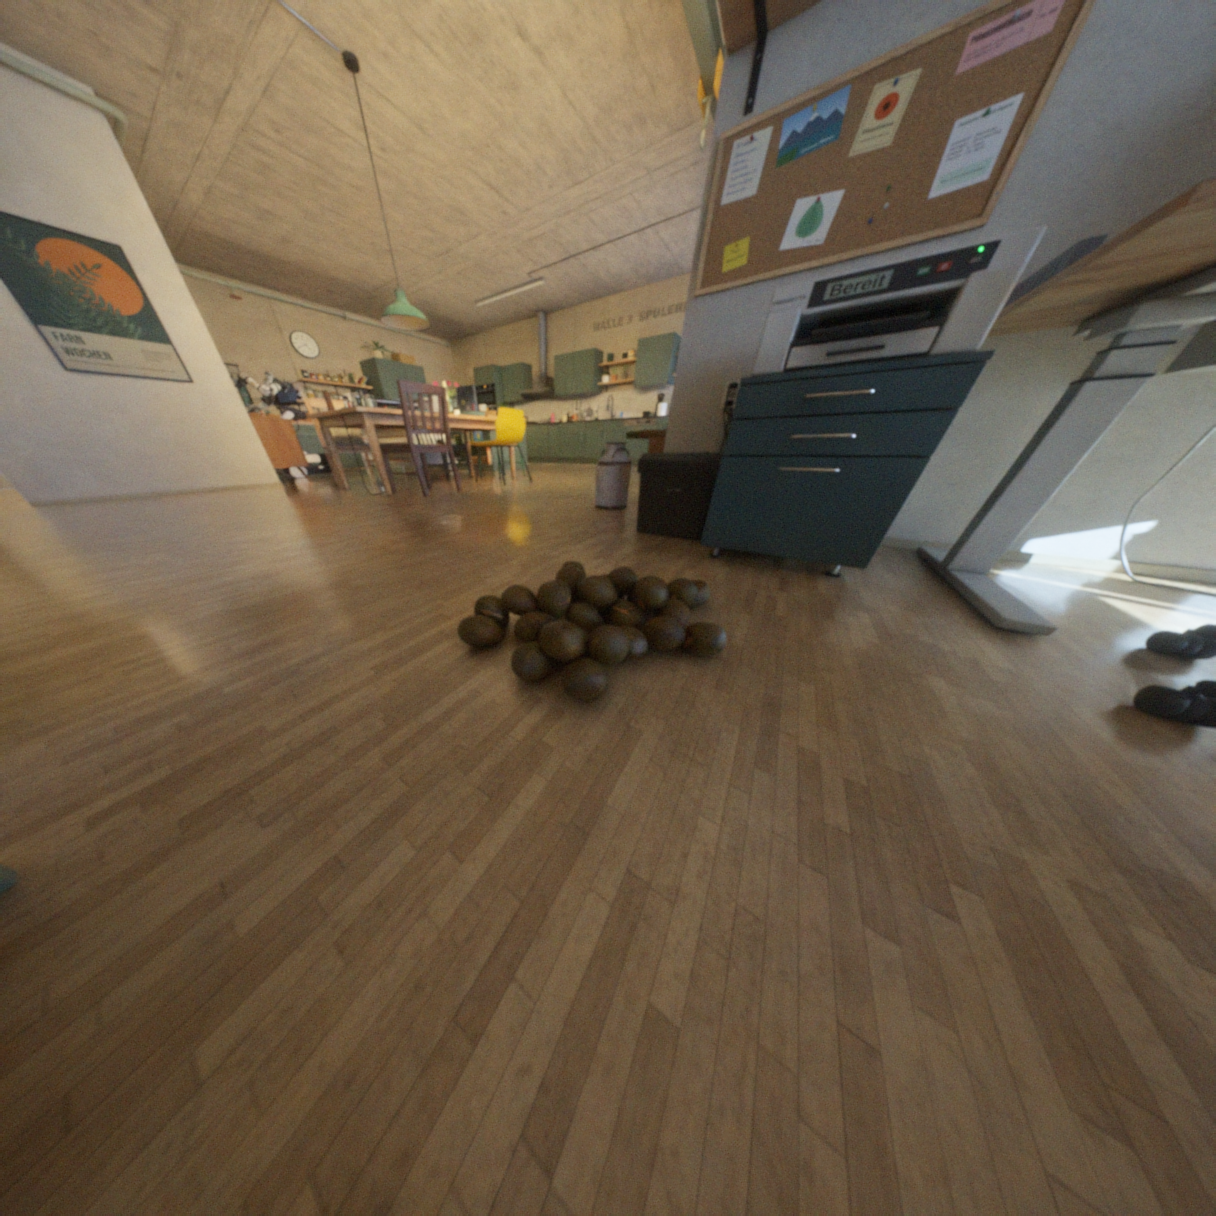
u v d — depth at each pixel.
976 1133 0.183
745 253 1.056
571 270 4.504
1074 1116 0.187
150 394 2.707
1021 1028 0.216
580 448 6.199
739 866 0.300
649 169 2.865
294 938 0.260
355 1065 0.206
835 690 0.510
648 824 0.335
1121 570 0.926
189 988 0.237
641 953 0.250
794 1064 0.204
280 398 4.150
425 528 1.571
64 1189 0.173
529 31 1.898
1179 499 0.832
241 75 2.097
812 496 0.836
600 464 1.853
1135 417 0.815
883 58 0.781
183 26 1.850
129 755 0.420
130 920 0.272
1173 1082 0.197
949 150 0.788
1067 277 0.545
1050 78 0.690
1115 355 0.627
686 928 0.262
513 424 3.125
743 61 0.900
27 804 0.363
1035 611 0.671
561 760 0.404
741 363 1.195
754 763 0.396
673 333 4.763
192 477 3.037
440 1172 0.176
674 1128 0.186
